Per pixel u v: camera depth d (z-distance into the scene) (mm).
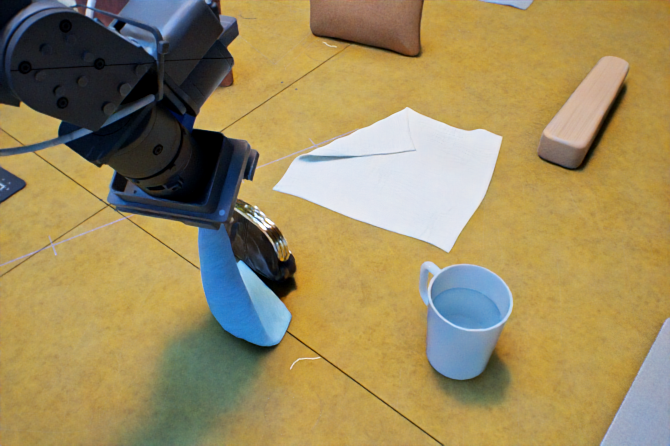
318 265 707
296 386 601
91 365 620
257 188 799
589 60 1003
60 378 610
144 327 651
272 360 621
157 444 563
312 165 828
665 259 711
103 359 625
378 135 863
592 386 601
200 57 406
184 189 468
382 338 638
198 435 569
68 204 780
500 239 734
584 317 656
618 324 650
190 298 676
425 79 971
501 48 1031
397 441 563
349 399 592
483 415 580
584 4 1133
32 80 320
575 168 821
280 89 955
